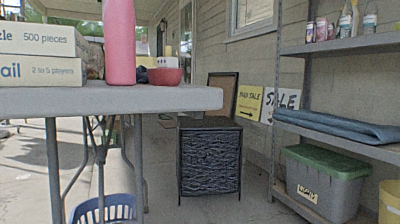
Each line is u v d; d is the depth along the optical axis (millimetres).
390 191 1124
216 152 1623
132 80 511
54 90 374
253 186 1948
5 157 2411
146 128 4015
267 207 1629
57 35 385
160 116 5170
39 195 1678
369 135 1115
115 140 2978
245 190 1873
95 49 913
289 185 1554
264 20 2300
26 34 367
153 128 4032
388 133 1014
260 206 1640
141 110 442
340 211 1236
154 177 2063
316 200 1344
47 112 372
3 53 358
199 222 1437
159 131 3823
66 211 1495
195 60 4000
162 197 1723
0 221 1359
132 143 3089
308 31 1397
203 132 1585
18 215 1428
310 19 1695
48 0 6027
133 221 655
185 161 1587
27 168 2151
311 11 1685
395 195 1123
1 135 3096
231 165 1658
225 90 2930
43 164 2262
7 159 2357
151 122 4559
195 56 3991
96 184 1887
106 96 410
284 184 1736
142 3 6184
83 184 1878
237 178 1680
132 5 499
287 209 1608
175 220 1449
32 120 4401
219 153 1627
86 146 1303
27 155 2496
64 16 6934
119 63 486
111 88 417
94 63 911
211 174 1636
